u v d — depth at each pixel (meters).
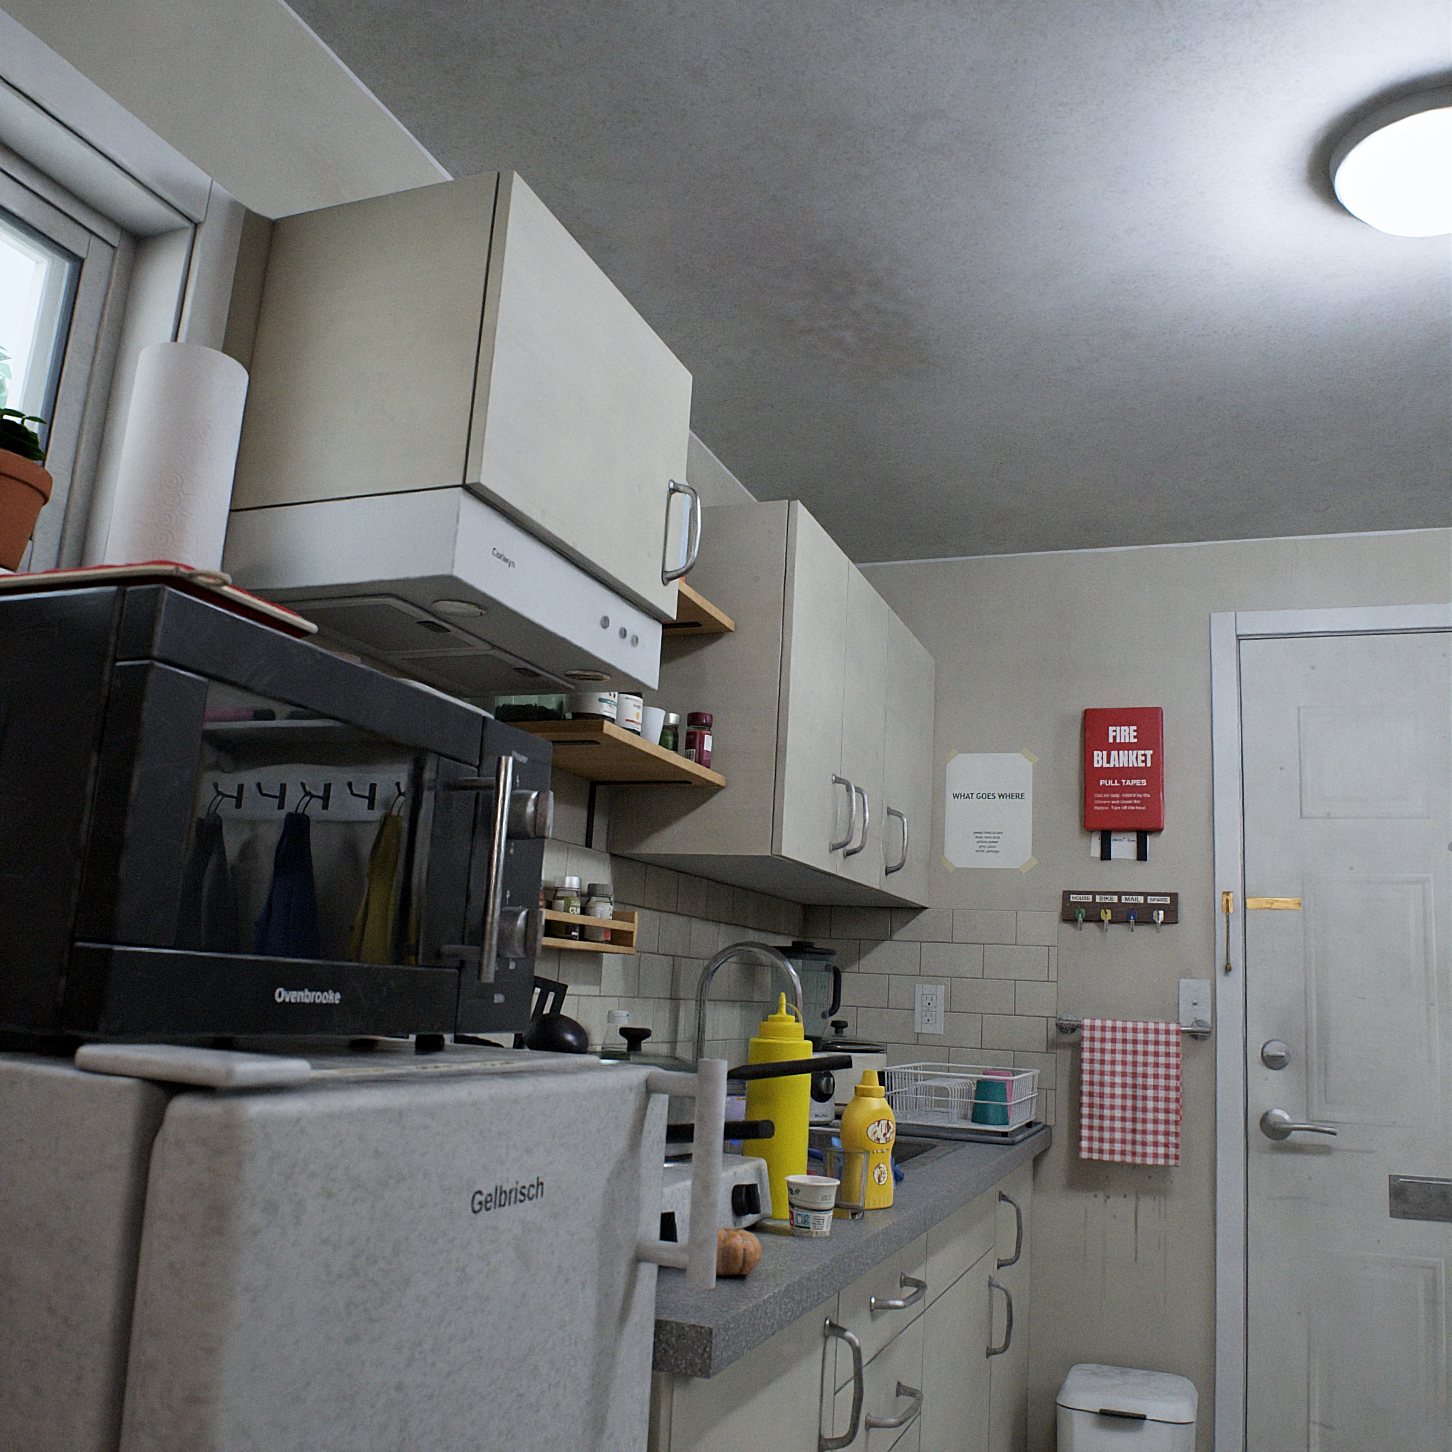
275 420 1.412
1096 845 3.036
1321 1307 2.667
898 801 2.877
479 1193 0.766
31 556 1.265
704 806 2.198
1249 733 2.964
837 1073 2.871
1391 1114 2.697
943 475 2.798
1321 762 2.892
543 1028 1.543
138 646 0.700
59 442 1.297
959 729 3.213
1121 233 1.875
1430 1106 2.672
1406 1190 2.652
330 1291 0.637
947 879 3.147
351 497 1.353
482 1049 1.048
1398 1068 2.708
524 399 1.379
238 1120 0.587
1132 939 2.964
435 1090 0.735
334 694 0.838
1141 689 3.073
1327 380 2.266
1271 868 2.887
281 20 1.494
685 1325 1.040
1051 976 3.005
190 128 1.358
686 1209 1.293
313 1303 0.625
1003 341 2.211
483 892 1.001
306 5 1.504
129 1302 0.597
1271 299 2.020
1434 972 2.721
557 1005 1.781
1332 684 2.920
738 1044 2.806
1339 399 2.332
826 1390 1.444
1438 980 2.718
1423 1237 2.627
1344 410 2.373
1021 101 1.608
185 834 0.714
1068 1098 2.941
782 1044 1.589
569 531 1.469
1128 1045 2.846
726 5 1.476
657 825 2.222
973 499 2.921
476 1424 0.756
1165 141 1.664
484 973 0.925
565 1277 0.862
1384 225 1.678
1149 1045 2.827
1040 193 1.794
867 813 2.468
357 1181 0.660
